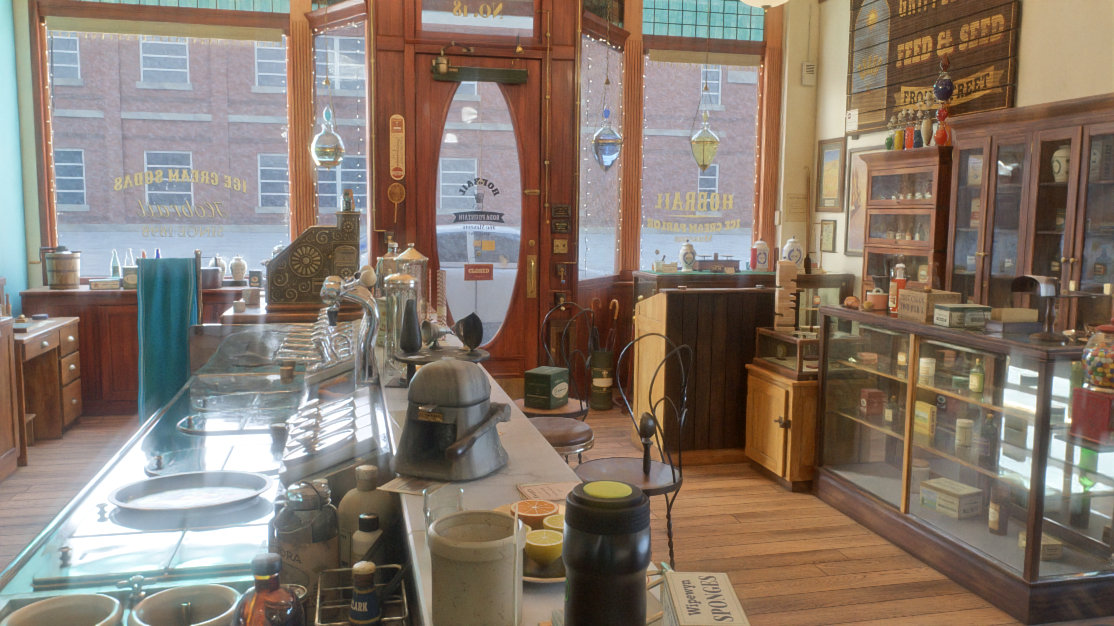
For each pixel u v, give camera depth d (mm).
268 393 3425
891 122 6749
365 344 2466
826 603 3472
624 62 7582
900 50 6627
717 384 5339
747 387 5271
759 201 8071
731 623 730
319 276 4056
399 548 1796
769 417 5022
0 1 6270
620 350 7725
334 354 3019
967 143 5601
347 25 6612
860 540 4152
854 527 4325
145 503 2102
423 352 2185
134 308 6466
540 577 1080
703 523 4361
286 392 3469
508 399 2189
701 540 4133
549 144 6745
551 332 6800
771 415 4998
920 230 6481
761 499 4739
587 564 699
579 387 7152
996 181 5373
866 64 7064
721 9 8004
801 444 4833
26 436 5220
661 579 966
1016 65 5510
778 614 3372
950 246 5773
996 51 5647
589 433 3158
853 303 4563
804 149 7942
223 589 1662
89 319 6424
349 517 1638
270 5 7212
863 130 7117
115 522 1983
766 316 5363
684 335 5254
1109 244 4869
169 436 2796
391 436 1827
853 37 7237
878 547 4067
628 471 2740
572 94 6770
